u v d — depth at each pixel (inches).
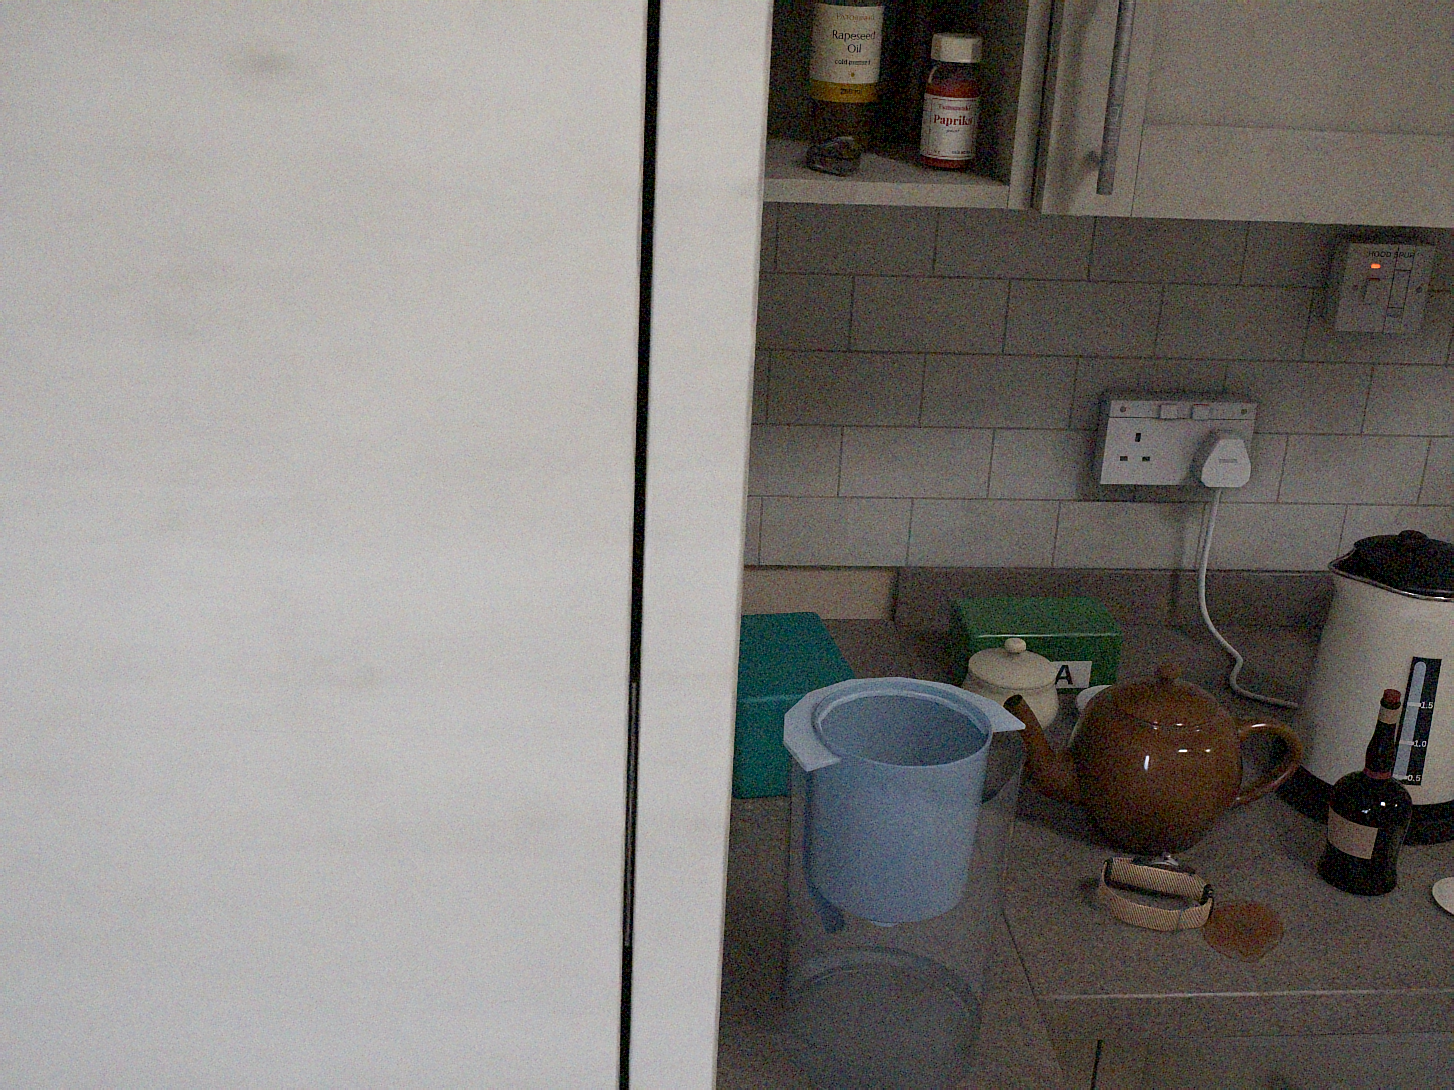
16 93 10.82
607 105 11.12
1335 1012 50.29
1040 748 56.08
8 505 11.86
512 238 11.41
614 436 11.99
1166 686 55.62
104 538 12.01
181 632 12.32
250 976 13.48
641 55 11.02
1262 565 71.66
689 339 11.82
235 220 11.23
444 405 11.82
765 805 58.05
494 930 13.48
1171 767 54.15
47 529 11.95
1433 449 70.19
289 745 12.73
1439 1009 50.54
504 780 12.97
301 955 13.44
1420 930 52.95
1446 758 56.89
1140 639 70.86
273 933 13.35
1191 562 71.37
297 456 11.88
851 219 64.85
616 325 11.69
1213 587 71.63
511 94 11.05
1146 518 70.46
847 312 66.23
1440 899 54.16
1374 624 56.32
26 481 11.81
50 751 12.61
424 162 11.18
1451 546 58.16
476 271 11.48
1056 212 52.63
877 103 62.79
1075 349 67.45
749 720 57.12
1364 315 66.31
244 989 13.53
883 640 69.78
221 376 11.62
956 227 65.25
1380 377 68.81
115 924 13.22
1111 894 52.58
